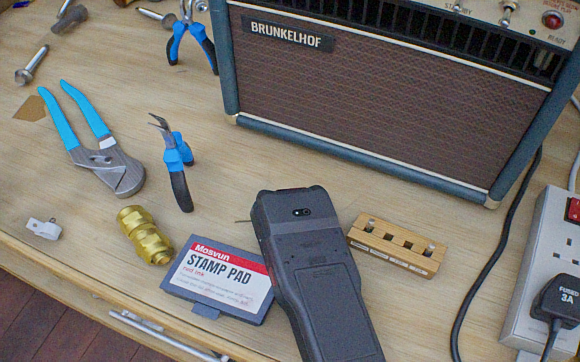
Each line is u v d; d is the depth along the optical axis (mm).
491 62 353
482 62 356
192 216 504
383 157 510
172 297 451
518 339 392
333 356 377
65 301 1176
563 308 378
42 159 552
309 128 525
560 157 546
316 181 528
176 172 464
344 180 529
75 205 513
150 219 477
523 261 460
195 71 636
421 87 409
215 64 609
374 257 474
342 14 397
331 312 400
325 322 393
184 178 470
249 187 525
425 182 502
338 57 421
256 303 430
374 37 382
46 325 1316
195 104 599
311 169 538
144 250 451
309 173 535
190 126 578
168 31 691
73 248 482
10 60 669
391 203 511
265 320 438
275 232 434
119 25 706
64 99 612
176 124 580
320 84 460
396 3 346
